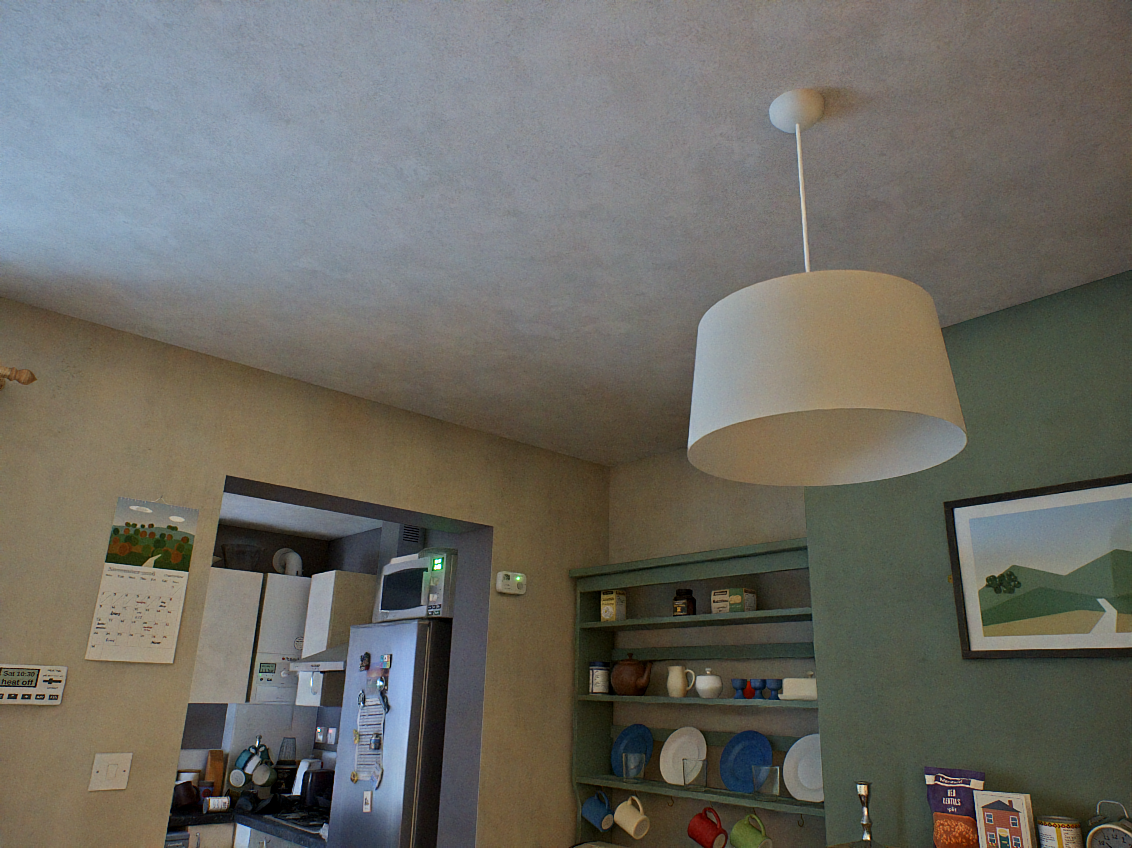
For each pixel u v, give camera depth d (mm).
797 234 1717
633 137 1437
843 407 990
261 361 2471
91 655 2061
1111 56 1231
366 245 1811
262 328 2244
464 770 2803
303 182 1594
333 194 1629
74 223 1762
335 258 1870
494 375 2522
